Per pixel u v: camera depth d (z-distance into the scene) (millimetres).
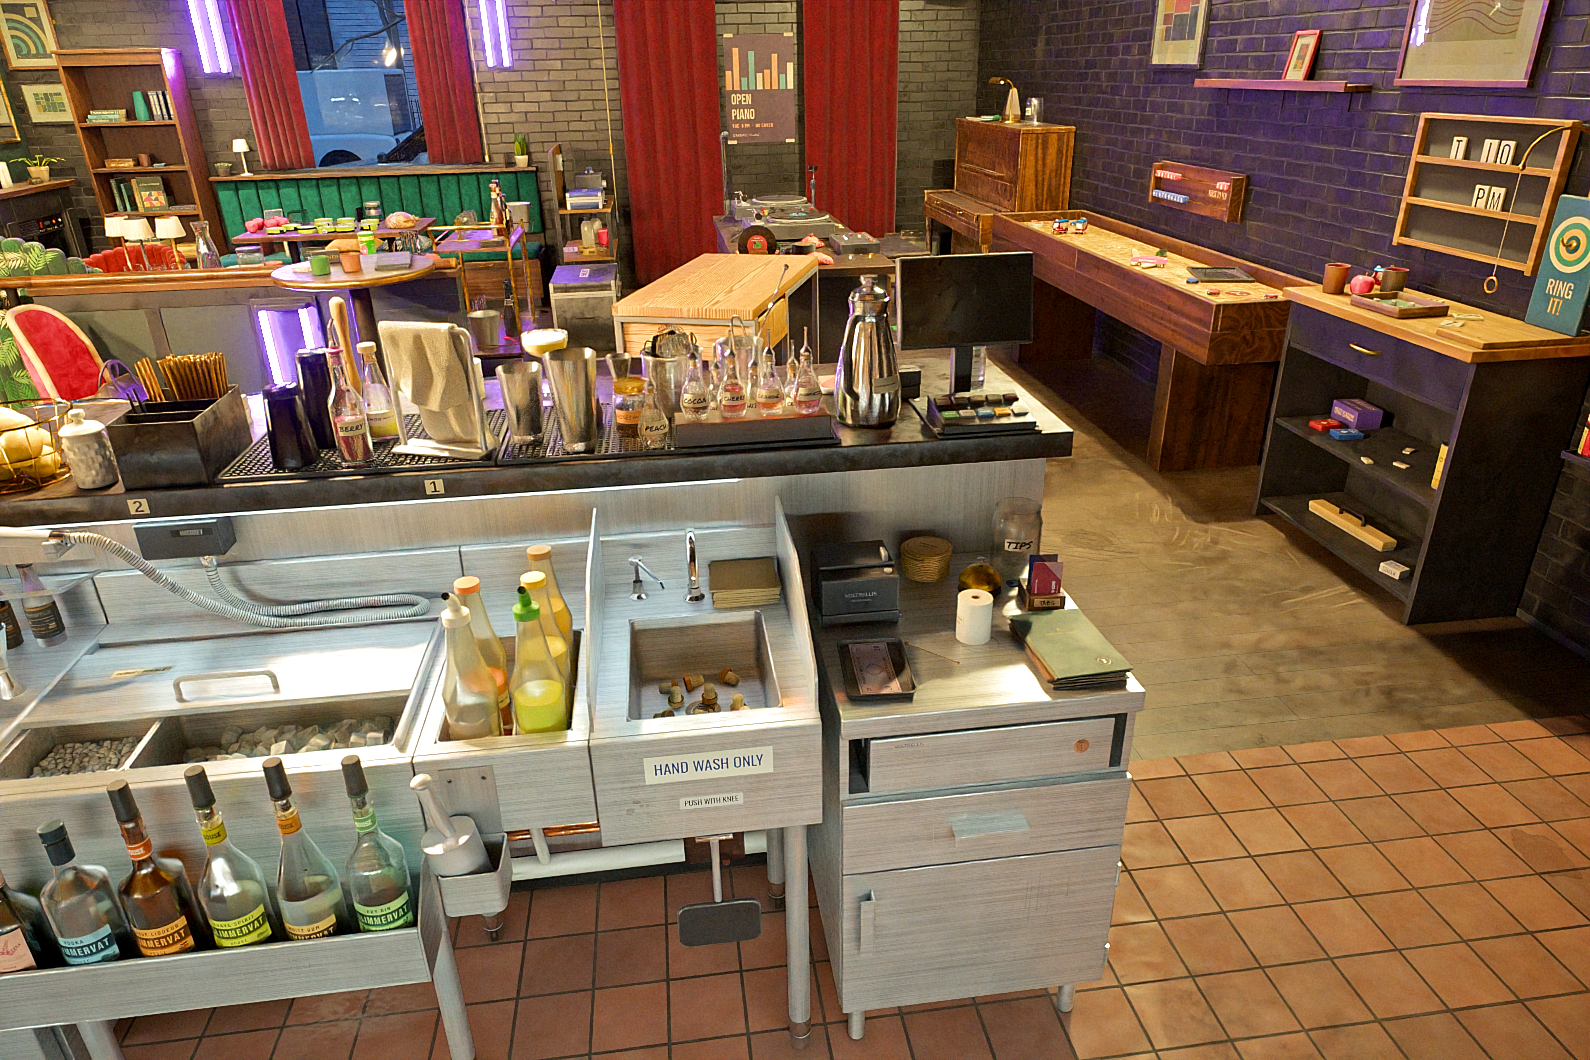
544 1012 2024
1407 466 3450
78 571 1882
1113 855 1777
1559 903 2228
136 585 1885
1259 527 4039
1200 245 5145
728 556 2022
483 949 2173
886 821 1677
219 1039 1983
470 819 1531
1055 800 1707
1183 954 2123
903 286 1951
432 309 4326
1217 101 4900
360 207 7331
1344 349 3523
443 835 1500
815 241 4924
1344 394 3966
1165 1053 1912
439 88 7809
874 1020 1992
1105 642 1723
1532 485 3158
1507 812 2498
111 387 3949
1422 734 2791
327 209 8057
